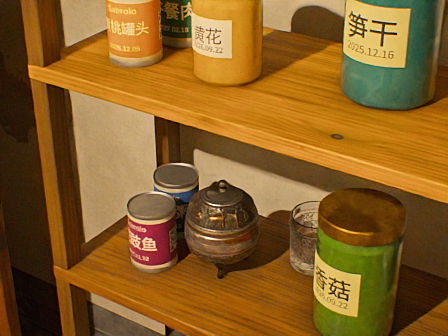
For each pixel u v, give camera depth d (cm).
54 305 203.8
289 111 106.9
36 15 115.8
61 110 124.7
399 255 115.2
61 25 163.5
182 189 138.9
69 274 135.8
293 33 130.2
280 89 112.6
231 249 129.4
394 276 116.1
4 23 172.3
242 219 128.8
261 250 140.5
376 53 103.1
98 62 120.9
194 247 131.2
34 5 115.2
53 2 117.5
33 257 200.6
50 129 124.1
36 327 212.2
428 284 132.4
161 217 130.8
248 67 112.4
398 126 103.1
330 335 120.3
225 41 109.7
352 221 112.8
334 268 114.8
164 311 127.2
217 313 126.7
